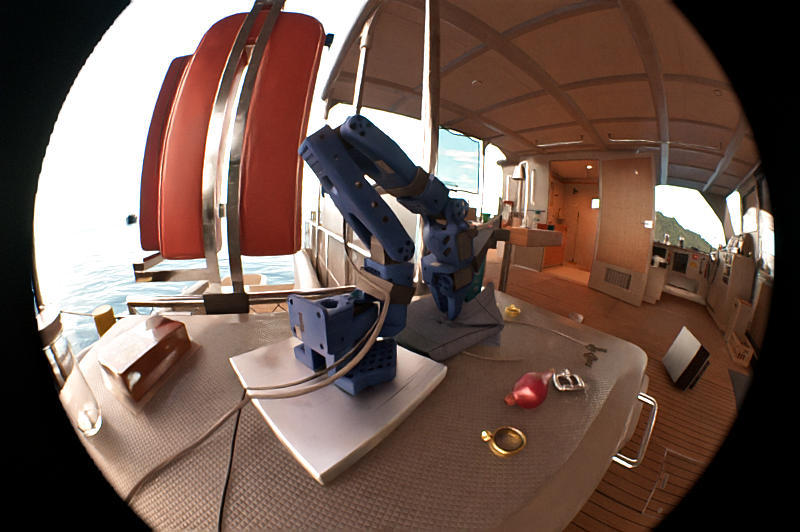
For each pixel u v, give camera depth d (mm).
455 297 279
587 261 4124
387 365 203
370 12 811
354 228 236
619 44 480
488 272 3332
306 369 198
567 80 1152
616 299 2079
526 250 3712
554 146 2738
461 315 318
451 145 2920
